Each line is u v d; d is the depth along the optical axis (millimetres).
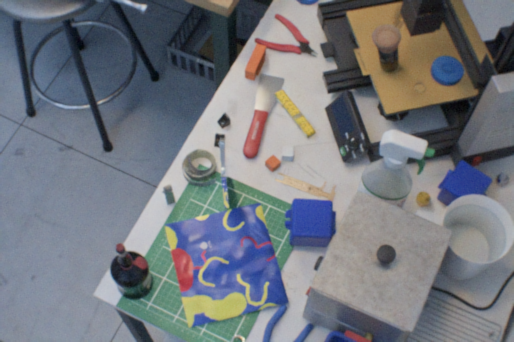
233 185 1306
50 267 2012
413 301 1031
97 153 2176
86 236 2056
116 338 1925
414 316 1021
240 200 1293
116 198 2111
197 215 1279
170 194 1256
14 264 2013
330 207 1230
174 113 2243
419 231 1080
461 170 1267
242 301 1201
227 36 1542
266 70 1422
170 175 1316
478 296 1222
